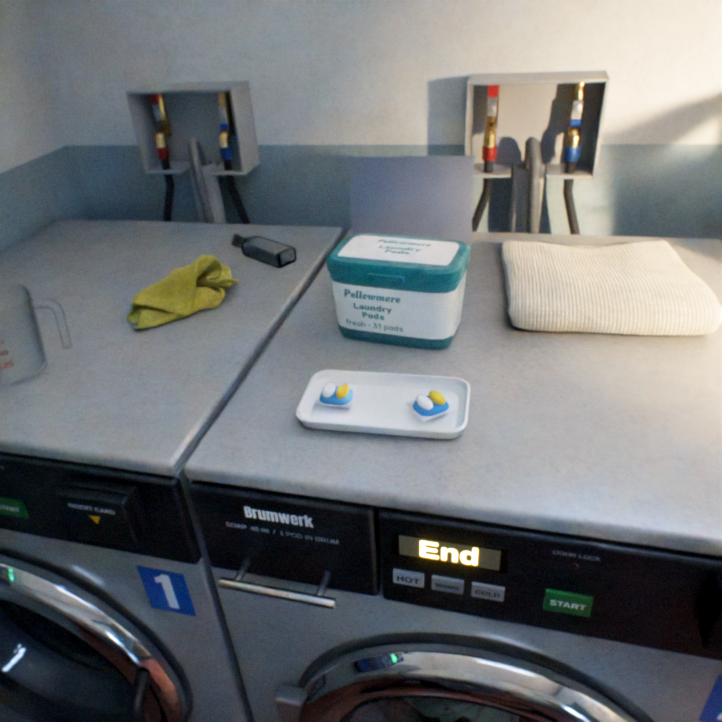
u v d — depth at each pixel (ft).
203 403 2.640
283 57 4.176
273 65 4.221
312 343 2.992
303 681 2.980
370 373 2.641
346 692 2.606
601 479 2.115
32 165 4.638
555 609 2.173
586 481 2.112
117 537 2.462
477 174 3.984
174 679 3.155
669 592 2.010
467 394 2.468
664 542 1.921
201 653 3.046
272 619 2.723
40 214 4.758
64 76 4.650
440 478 2.171
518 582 2.166
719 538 1.881
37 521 2.745
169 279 3.284
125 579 2.856
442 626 2.442
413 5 3.817
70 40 4.489
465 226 3.617
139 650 2.998
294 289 3.497
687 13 3.494
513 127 4.027
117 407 2.657
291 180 4.634
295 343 3.002
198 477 2.323
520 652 2.449
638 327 2.766
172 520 2.487
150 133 4.577
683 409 2.395
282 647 2.826
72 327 3.294
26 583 2.892
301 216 4.772
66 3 4.353
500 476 2.159
